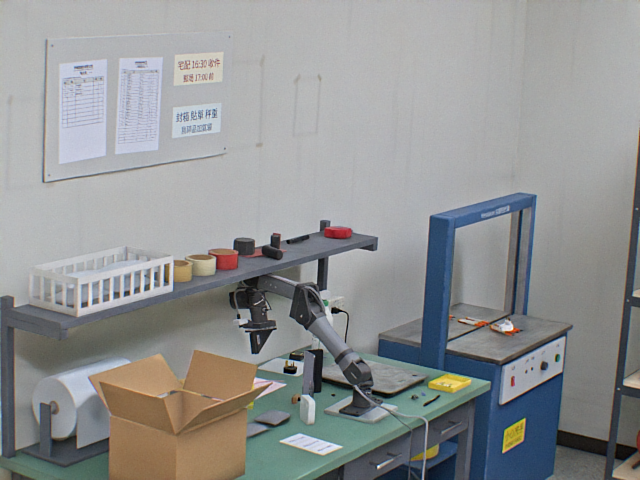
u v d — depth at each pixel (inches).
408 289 240.18
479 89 251.23
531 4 262.11
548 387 236.17
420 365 221.36
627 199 257.22
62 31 159.99
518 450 229.59
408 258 238.47
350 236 202.41
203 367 160.38
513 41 260.14
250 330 188.29
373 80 219.91
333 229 200.86
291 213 206.26
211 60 183.87
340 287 221.18
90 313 154.11
